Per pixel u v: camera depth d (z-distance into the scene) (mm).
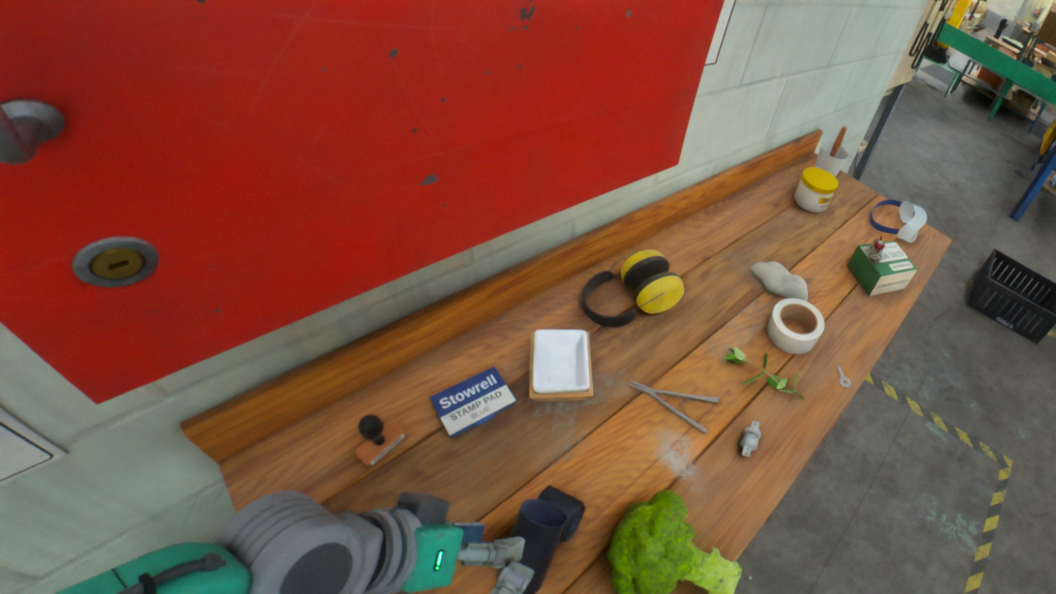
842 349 946
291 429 343
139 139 105
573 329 713
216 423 261
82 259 91
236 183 150
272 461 306
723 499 582
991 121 6181
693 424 665
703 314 877
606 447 572
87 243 93
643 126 479
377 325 455
